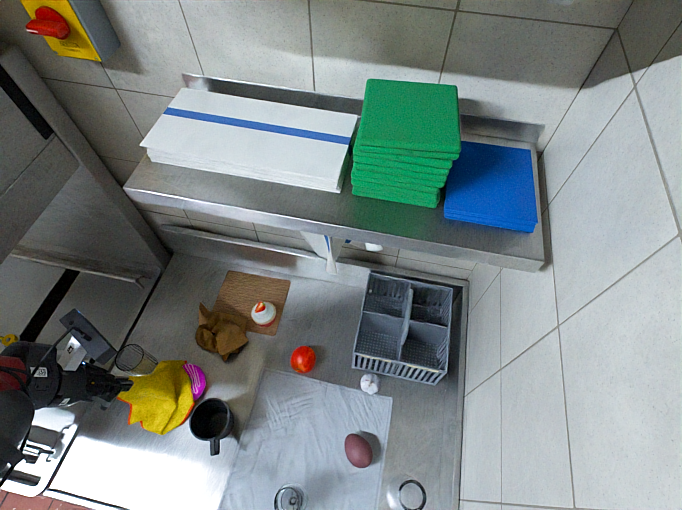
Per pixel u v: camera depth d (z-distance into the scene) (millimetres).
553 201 561
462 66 546
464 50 527
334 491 841
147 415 910
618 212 394
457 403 829
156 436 898
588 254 437
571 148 533
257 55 600
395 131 464
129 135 822
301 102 652
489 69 542
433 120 475
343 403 939
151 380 827
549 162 603
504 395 611
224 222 1039
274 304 1074
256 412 926
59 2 533
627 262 365
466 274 1003
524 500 480
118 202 962
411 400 946
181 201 562
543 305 530
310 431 905
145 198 576
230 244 1054
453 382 893
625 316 353
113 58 662
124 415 922
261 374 974
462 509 712
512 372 596
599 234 422
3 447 439
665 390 291
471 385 802
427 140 456
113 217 1004
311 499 833
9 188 686
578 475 379
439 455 882
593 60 503
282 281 1113
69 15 546
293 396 946
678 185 317
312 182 540
